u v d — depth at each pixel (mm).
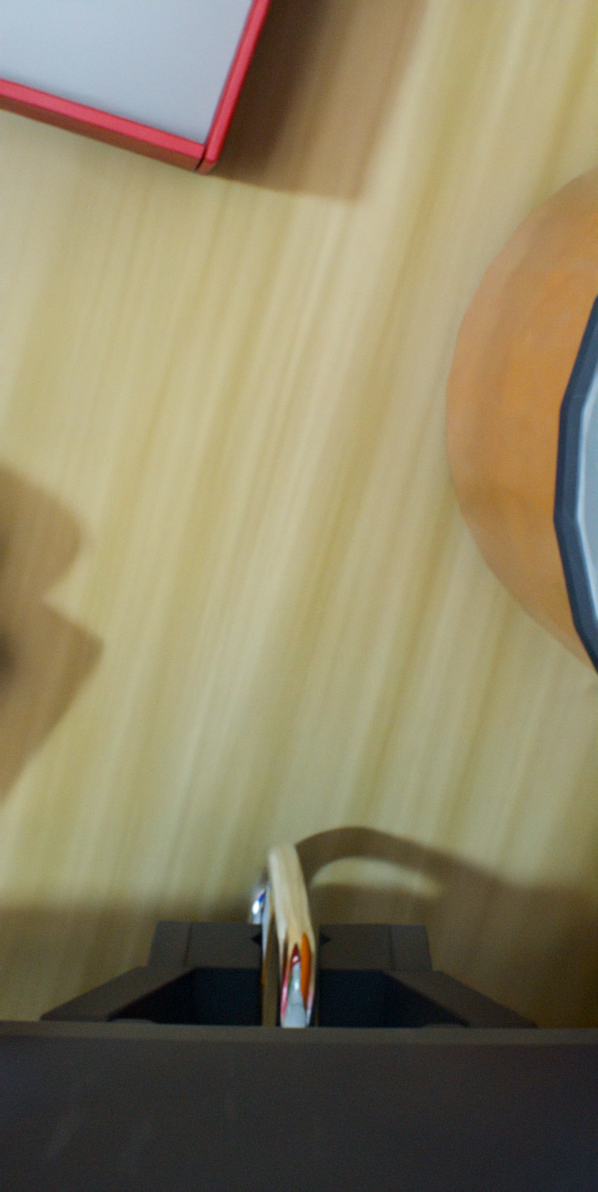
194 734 248
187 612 244
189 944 218
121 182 231
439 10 230
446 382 241
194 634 245
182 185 232
